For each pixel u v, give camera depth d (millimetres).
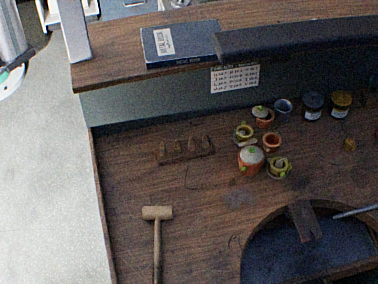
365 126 1533
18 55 3001
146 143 1519
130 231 1347
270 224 1469
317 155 1471
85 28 1173
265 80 1507
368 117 1555
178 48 1234
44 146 2764
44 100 2976
